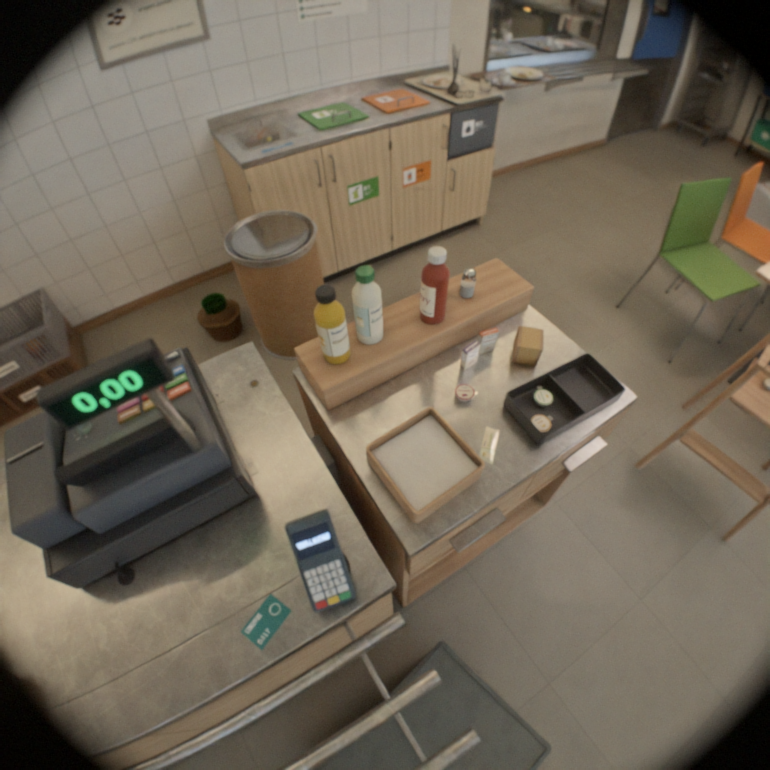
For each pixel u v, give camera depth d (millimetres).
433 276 945
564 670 1403
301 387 1075
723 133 4144
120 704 642
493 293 1133
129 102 1801
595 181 3486
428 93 2346
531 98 3107
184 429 681
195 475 771
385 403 1024
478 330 1143
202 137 2112
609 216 3143
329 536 712
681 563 1608
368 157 2156
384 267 2771
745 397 1422
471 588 1588
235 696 862
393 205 2468
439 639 1482
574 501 1789
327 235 2361
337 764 943
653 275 2708
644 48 3373
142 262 2397
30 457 712
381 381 1051
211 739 653
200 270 2653
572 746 1253
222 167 2258
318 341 1036
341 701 1363
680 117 4139
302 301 2017
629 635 1459
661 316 2471
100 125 1797
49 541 690
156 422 679
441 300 1000
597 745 1247
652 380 2177
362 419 997
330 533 713
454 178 2524
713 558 1611
